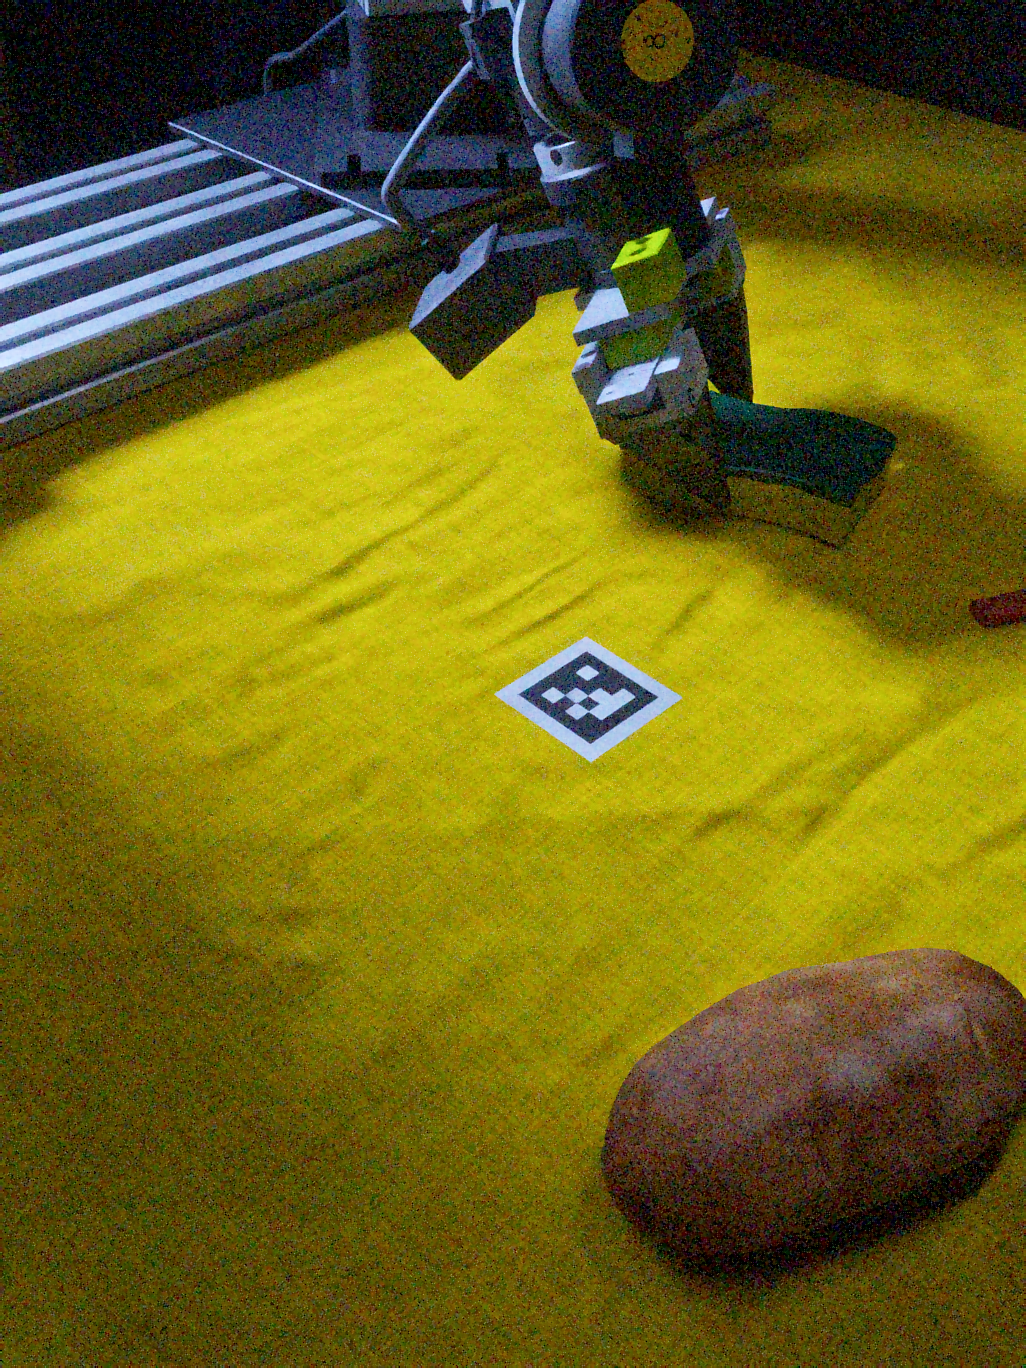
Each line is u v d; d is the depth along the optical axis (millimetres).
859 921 447
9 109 1334
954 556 602
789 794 491
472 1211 370
